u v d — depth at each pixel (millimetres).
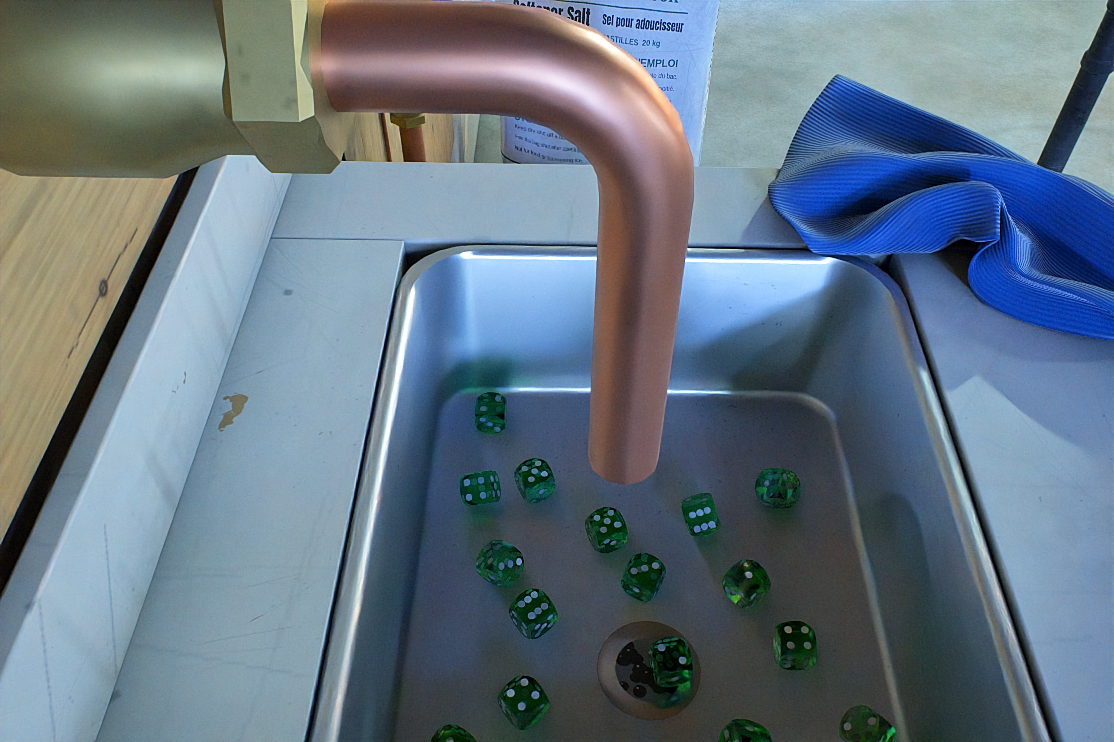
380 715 446
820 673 507
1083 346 505
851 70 2308
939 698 446
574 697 497
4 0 108
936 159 553
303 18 110
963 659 420
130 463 385
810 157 599
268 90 112
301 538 422
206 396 465
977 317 519
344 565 415
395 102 121
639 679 503
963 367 494
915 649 477
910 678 483
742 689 500
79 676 347
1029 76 2294
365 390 481
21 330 336
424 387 565
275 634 391
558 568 549
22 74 110
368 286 534
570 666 509
